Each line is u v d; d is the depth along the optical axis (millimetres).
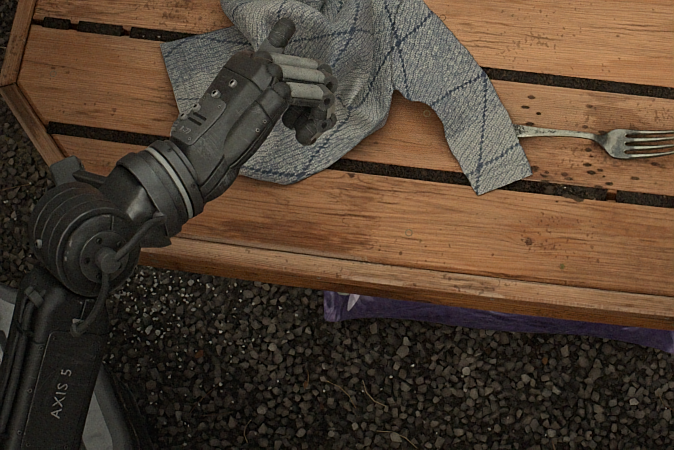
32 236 1110
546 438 2044
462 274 1313
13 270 2143
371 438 2048
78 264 1082
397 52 1384
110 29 1408
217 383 2076
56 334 1093
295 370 2086
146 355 2094
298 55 1374
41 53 1397
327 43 1337
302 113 1224
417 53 1392
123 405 1881
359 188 1344
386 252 1320
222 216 1333
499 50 1398
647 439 2051
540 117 1371
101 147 1359
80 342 1106
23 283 1116
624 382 2081
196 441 2048
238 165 1143
